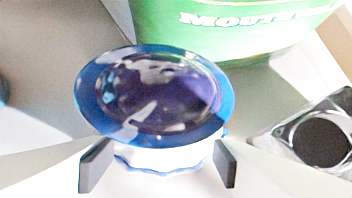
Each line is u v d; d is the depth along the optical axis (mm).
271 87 198
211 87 75
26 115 147
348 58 329
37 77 150
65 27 158
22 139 145
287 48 165
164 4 94
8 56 149
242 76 192
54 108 150
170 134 75
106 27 165
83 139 86
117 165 157
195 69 73
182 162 131
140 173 148
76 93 69
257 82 195
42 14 156
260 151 88
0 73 145
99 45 162
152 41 124
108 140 91
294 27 132
